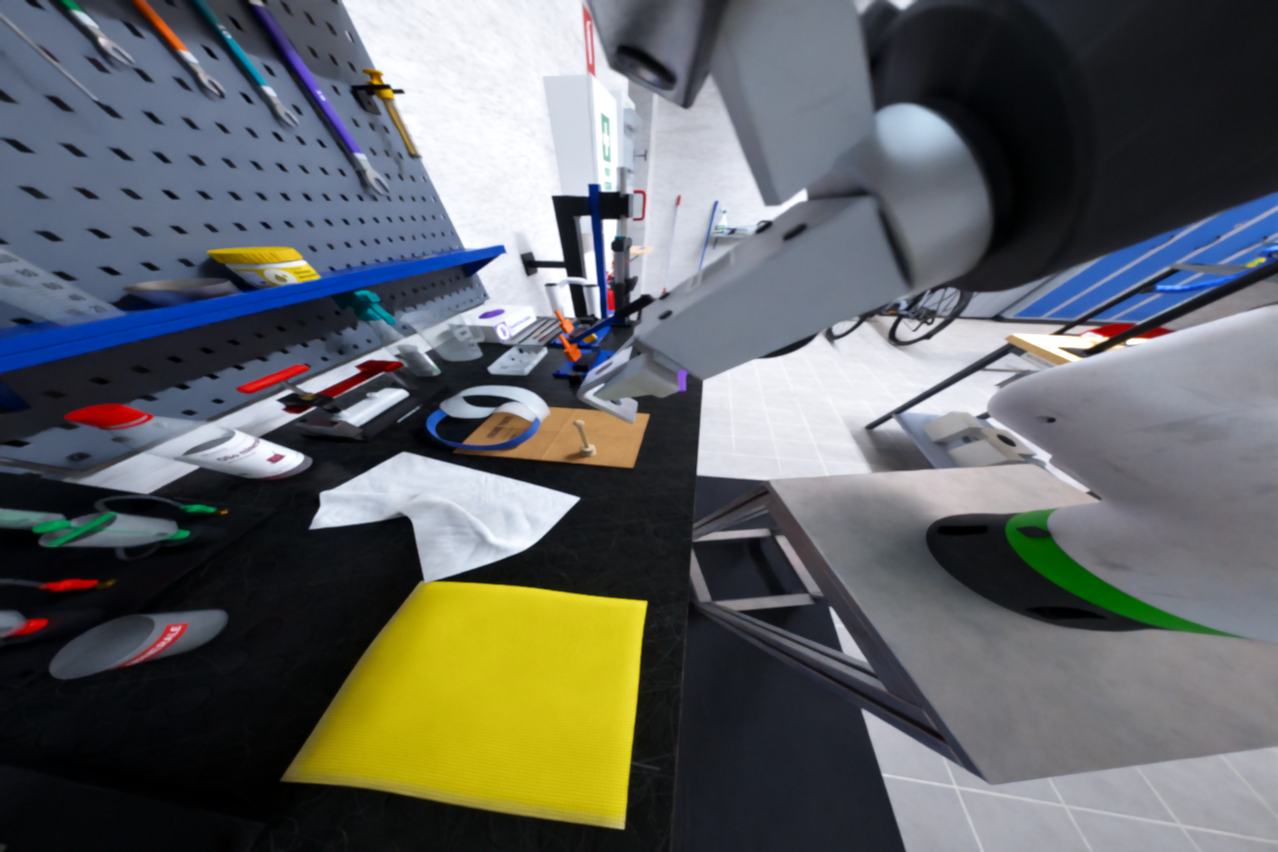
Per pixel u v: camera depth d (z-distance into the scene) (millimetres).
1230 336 178
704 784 641
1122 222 62
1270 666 219
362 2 447
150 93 293
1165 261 2450
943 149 62
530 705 206
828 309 98
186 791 177
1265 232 2206
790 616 902
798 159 72
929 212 69
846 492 350
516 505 342
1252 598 148
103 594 259
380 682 216
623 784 178
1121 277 2599
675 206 2753
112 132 280
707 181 2552
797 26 54
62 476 298
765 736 699
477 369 626
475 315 753
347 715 202
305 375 475
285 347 442
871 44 66
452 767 184
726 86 68
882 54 66
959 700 203
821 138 69
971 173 63
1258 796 633
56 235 267
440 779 180
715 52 63
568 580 276
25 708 206
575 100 918
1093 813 614
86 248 282
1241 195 60
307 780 179
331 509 338
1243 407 162
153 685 216
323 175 436
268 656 229
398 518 330
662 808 172
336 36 413
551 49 888
